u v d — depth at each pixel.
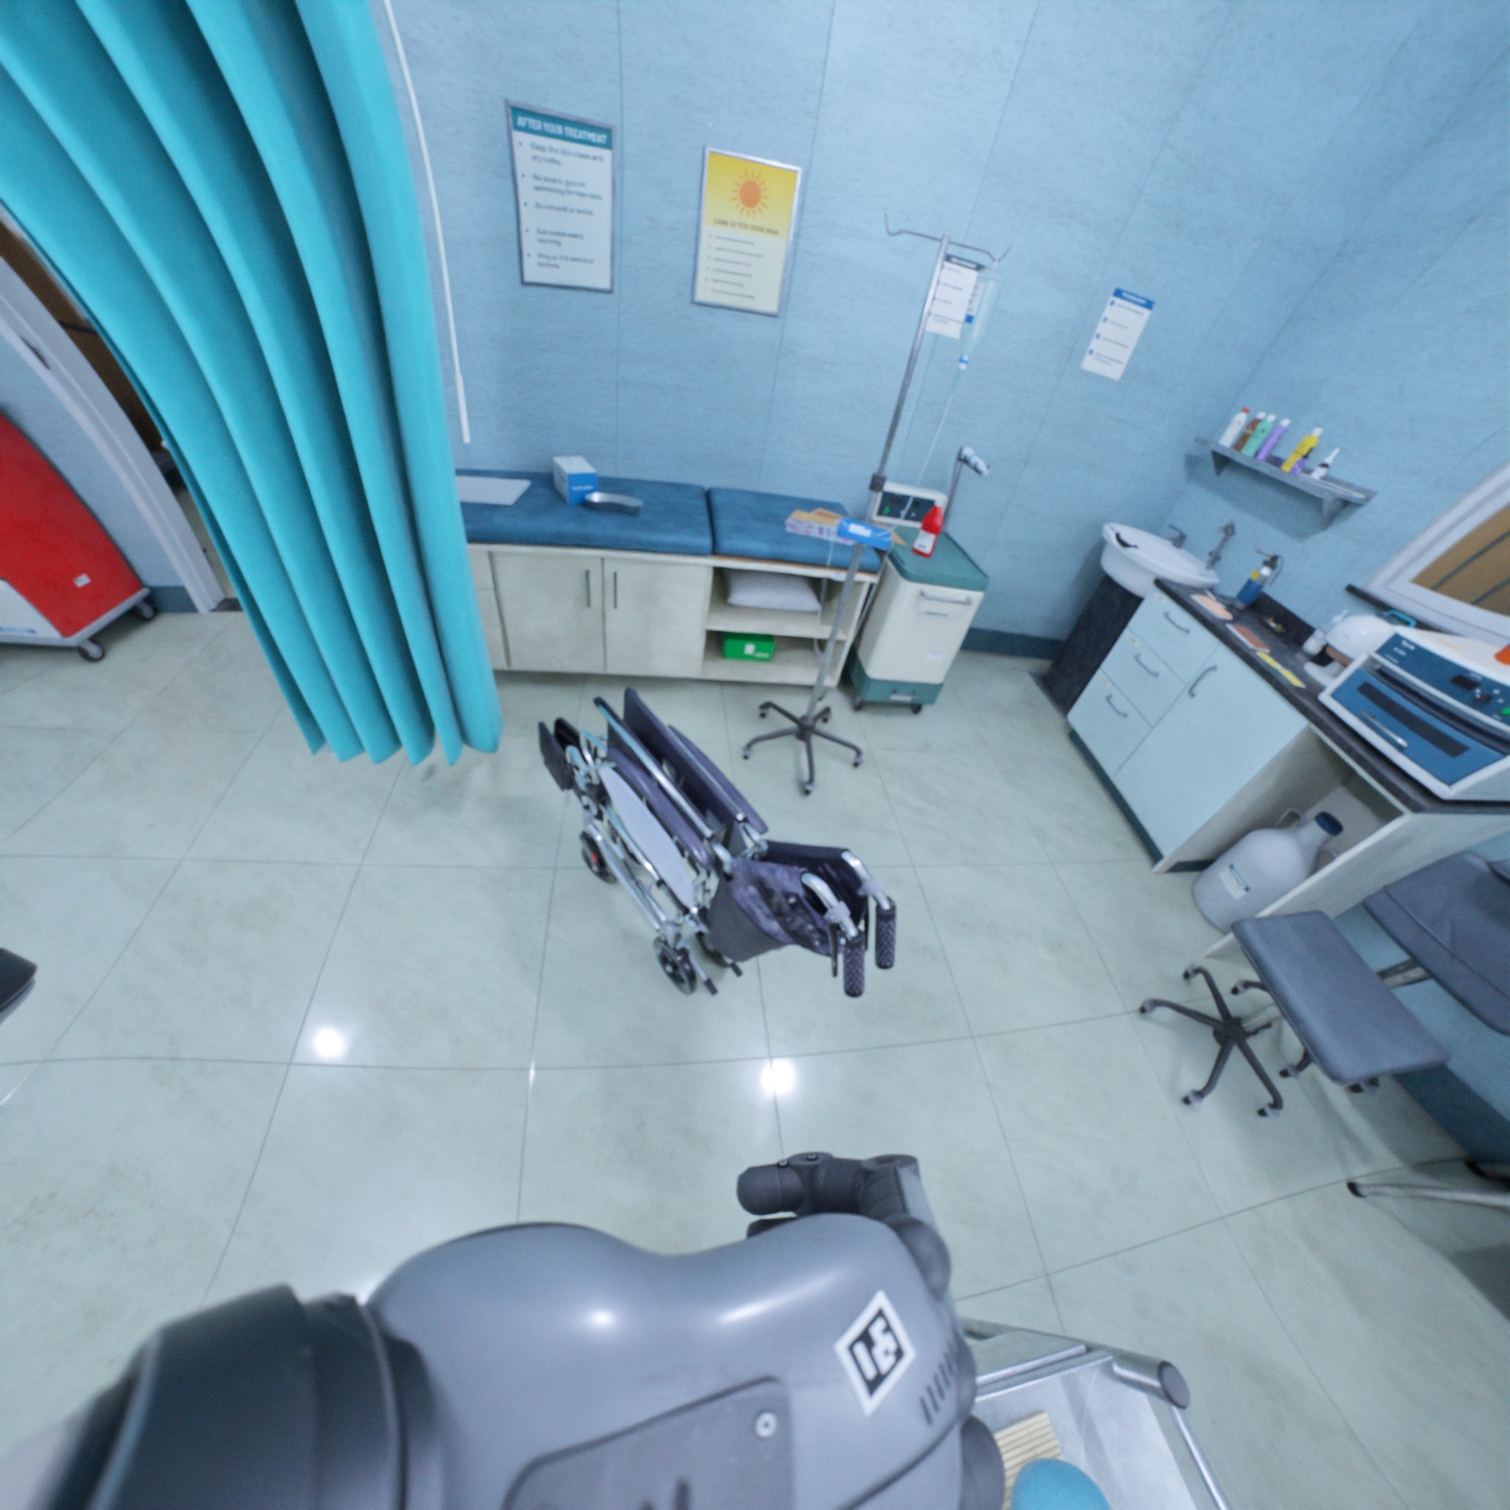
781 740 2.197
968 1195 1.170
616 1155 1.141
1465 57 1.457
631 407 1.939
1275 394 1.856
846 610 2.179
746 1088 1.287
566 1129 1.161
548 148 1.334
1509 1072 1.307
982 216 1.541
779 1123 1.240
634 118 1.313
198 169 0.587
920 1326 0.081
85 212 0.634
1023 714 2.628
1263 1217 1.174
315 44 0.576
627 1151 1.151
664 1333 0.066
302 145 0.603
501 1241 0.072
